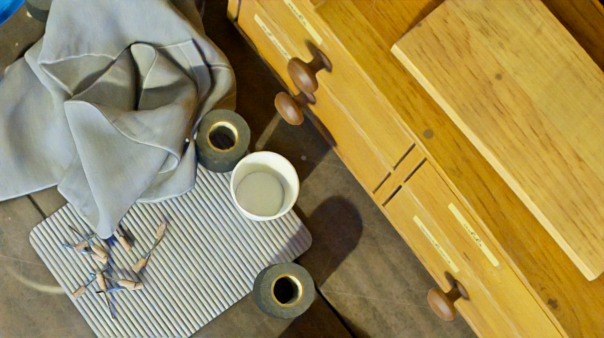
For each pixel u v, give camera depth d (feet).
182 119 4.214
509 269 3.680
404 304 4.424
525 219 3.619
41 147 4.440
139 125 4.270
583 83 3.589
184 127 4.223
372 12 3.660
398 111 3.639
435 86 3.585
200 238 4.421
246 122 4.467
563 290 3.604
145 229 4.422
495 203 3.621
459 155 3.631
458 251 3.996
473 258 3.909
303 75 3.821
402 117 3.638
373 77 3.646
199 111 4.298
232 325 4.416
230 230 4.423
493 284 3.902
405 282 4.430
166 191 4.345
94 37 4.357
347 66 3.744
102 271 4.401
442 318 4.217
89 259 4.414
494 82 3.587
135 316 4.401
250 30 4.364
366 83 3.704
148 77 4.357
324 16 3.658
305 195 4.450
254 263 4.415
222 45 4.487
